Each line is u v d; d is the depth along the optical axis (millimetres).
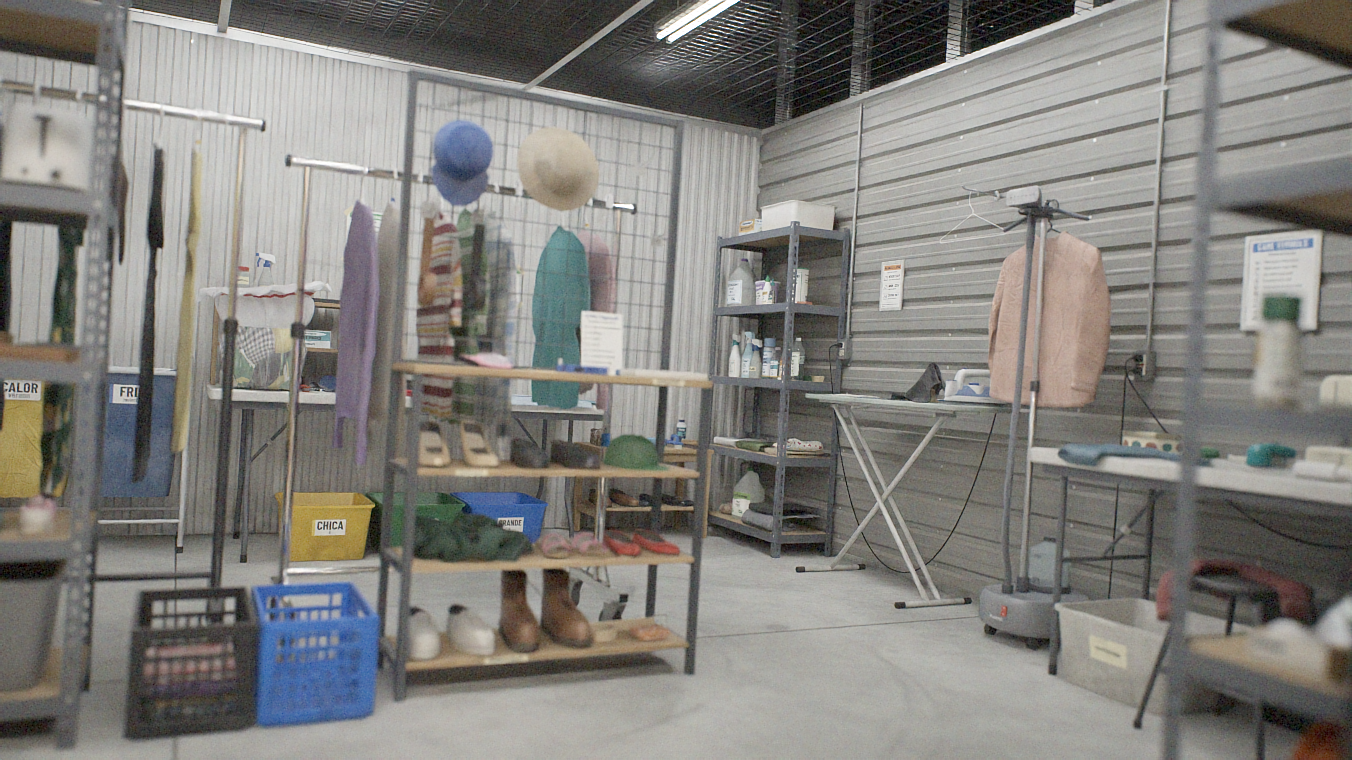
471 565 2732
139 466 2740
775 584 4477
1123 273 3761
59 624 3185
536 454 2844
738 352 5798
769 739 2541
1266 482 2598
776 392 5888
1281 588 2555
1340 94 3088
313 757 2257
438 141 2849
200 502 4823
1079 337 3492
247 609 2567
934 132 4760
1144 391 3655
